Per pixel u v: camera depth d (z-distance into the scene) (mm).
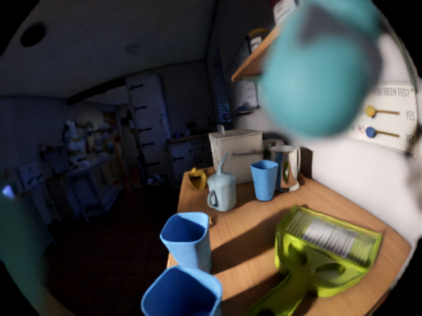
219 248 255
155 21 1056
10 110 870
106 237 1471
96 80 1984
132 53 1558
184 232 229
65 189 1687
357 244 158
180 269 130
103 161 2120
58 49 819
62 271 859
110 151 3511
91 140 3006
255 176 372
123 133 4679
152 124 2249
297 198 355
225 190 344
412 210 84
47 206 1497
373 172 209
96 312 565
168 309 113
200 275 122
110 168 3601
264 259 211
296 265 167
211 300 127
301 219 272
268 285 163
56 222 1511
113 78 2164
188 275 130
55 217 1633
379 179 192
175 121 2524
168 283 123
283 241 219
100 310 595
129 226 1678
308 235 224
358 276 100
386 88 131
